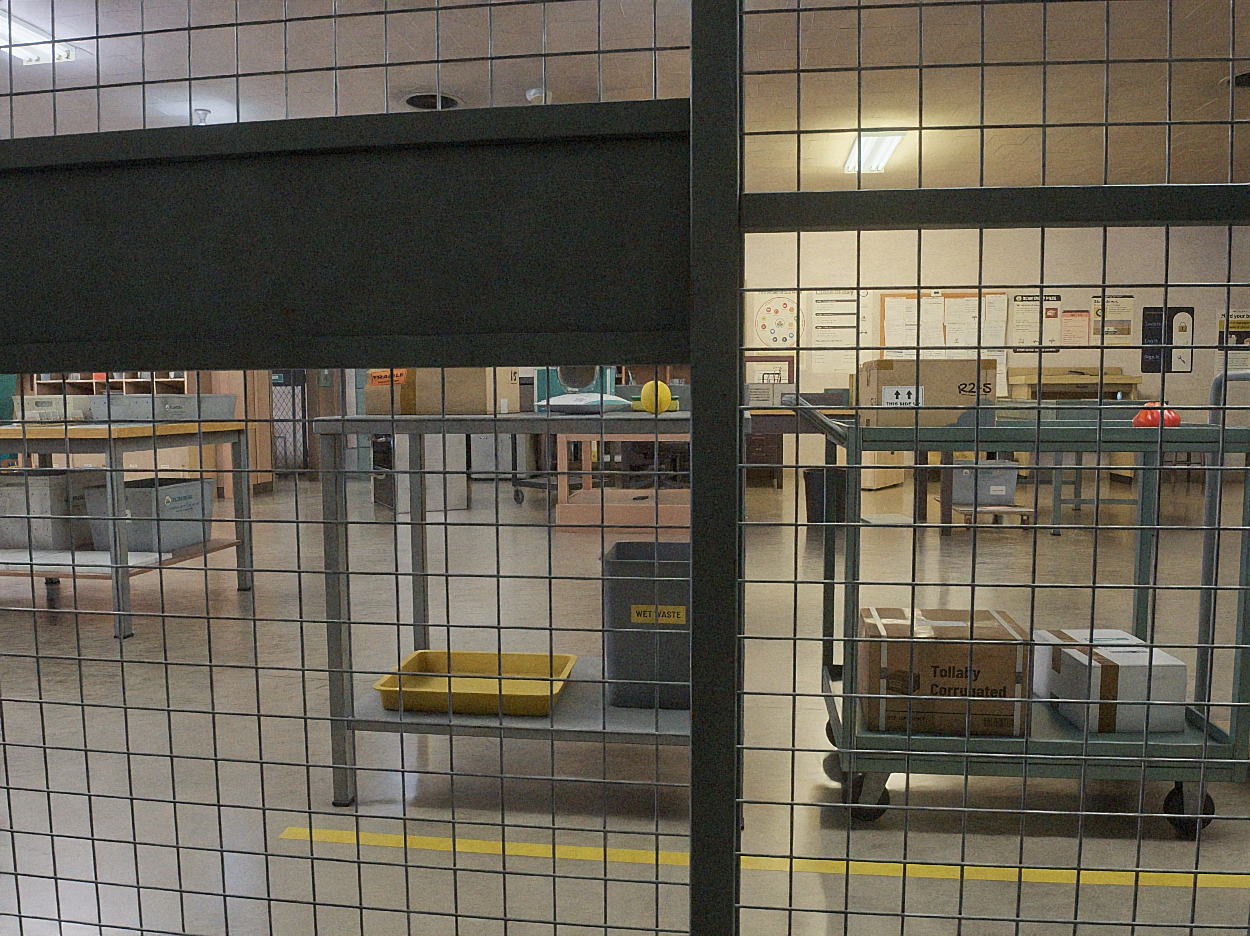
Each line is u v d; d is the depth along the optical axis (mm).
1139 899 1599
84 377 7963
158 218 891
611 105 811
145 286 898
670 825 1922
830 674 2351
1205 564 2254
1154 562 747
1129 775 1801
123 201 894
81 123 6925
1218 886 1631
